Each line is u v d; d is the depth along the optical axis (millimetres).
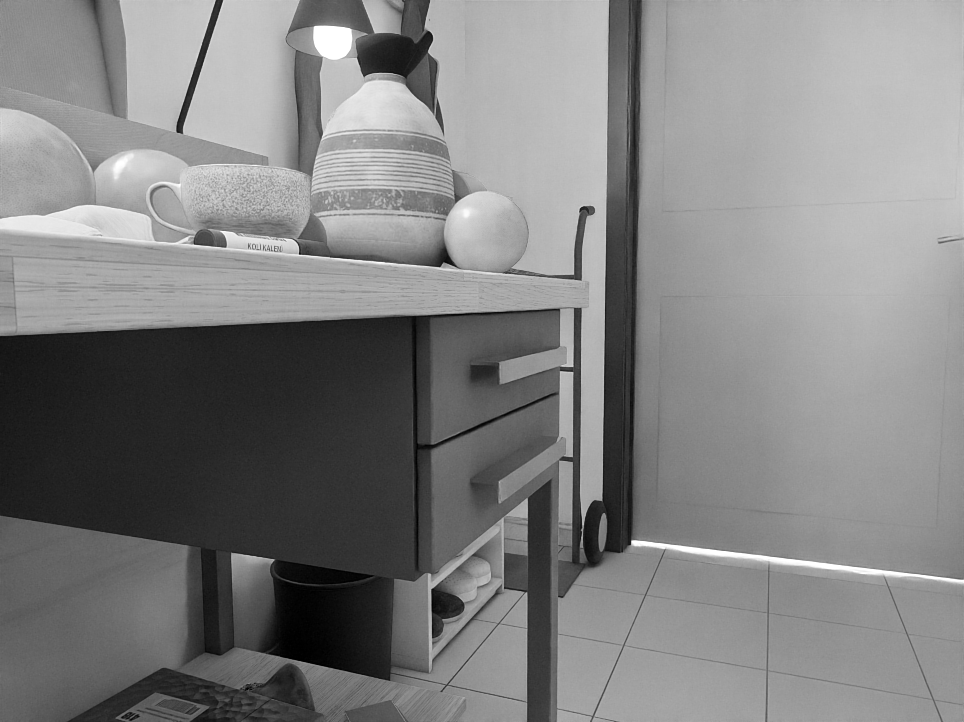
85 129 640
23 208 476
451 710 1192
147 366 802
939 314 2139
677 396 2443
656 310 2446
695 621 1926
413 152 841
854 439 2253
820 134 2214
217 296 368
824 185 2222
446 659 1726
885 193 2164
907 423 2195
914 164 2130
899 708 1515
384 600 1493
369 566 716
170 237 617
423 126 858
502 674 1656
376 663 1490
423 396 679
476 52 2491
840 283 2231
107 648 1215
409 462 689
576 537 2307
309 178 582
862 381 2230
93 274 300
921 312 2156
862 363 2226
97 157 652
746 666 1690
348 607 1430
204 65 1377
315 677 1298
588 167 2382
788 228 2272
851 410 2249
